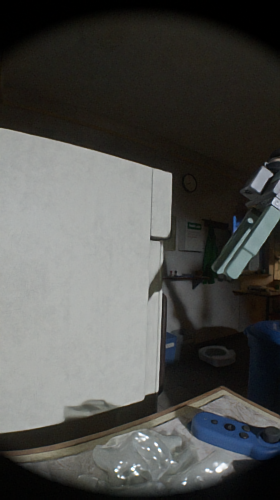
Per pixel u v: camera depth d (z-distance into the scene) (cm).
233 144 263.6
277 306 375.0
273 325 132.0
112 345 39.7
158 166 254.7
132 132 237.3
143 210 44.0
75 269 36.6
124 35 126.7
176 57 144.7
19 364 31.5
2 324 30.6
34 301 33.1
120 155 228.9
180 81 169.1
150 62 150.9
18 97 176.0
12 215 31.8
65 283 35.7
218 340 301.6
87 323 37.4
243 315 334.3
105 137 220.3
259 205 30.3
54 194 35.1
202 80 165.9
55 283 34.9
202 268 288.2
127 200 42.1
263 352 114.3
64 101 196.6
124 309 41.2
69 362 35.5
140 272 43.2
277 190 23.4
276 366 106.6
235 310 323.5
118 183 41.2
